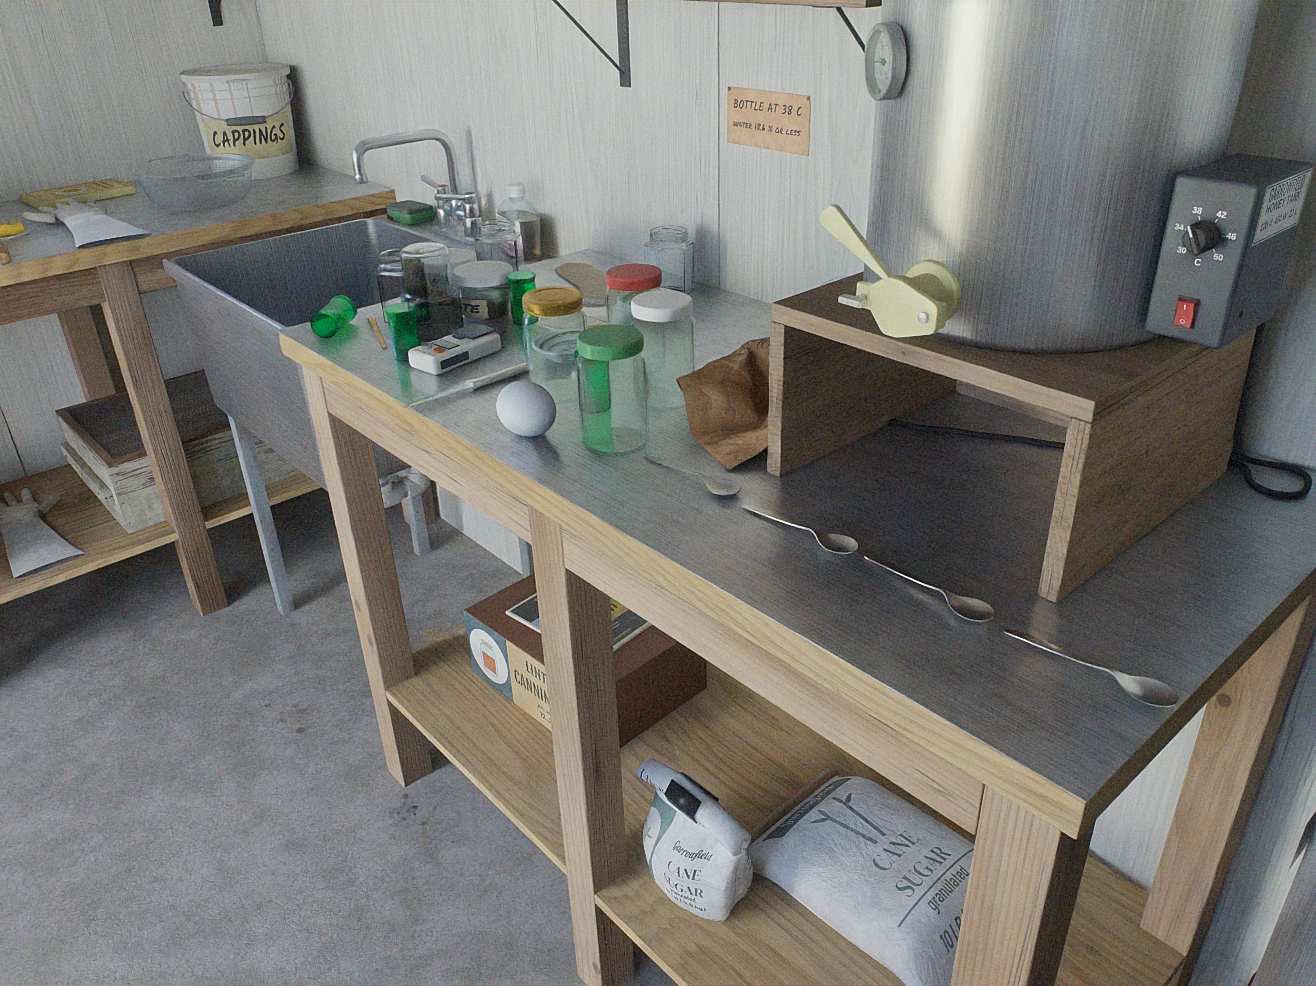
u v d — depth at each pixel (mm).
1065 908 812
